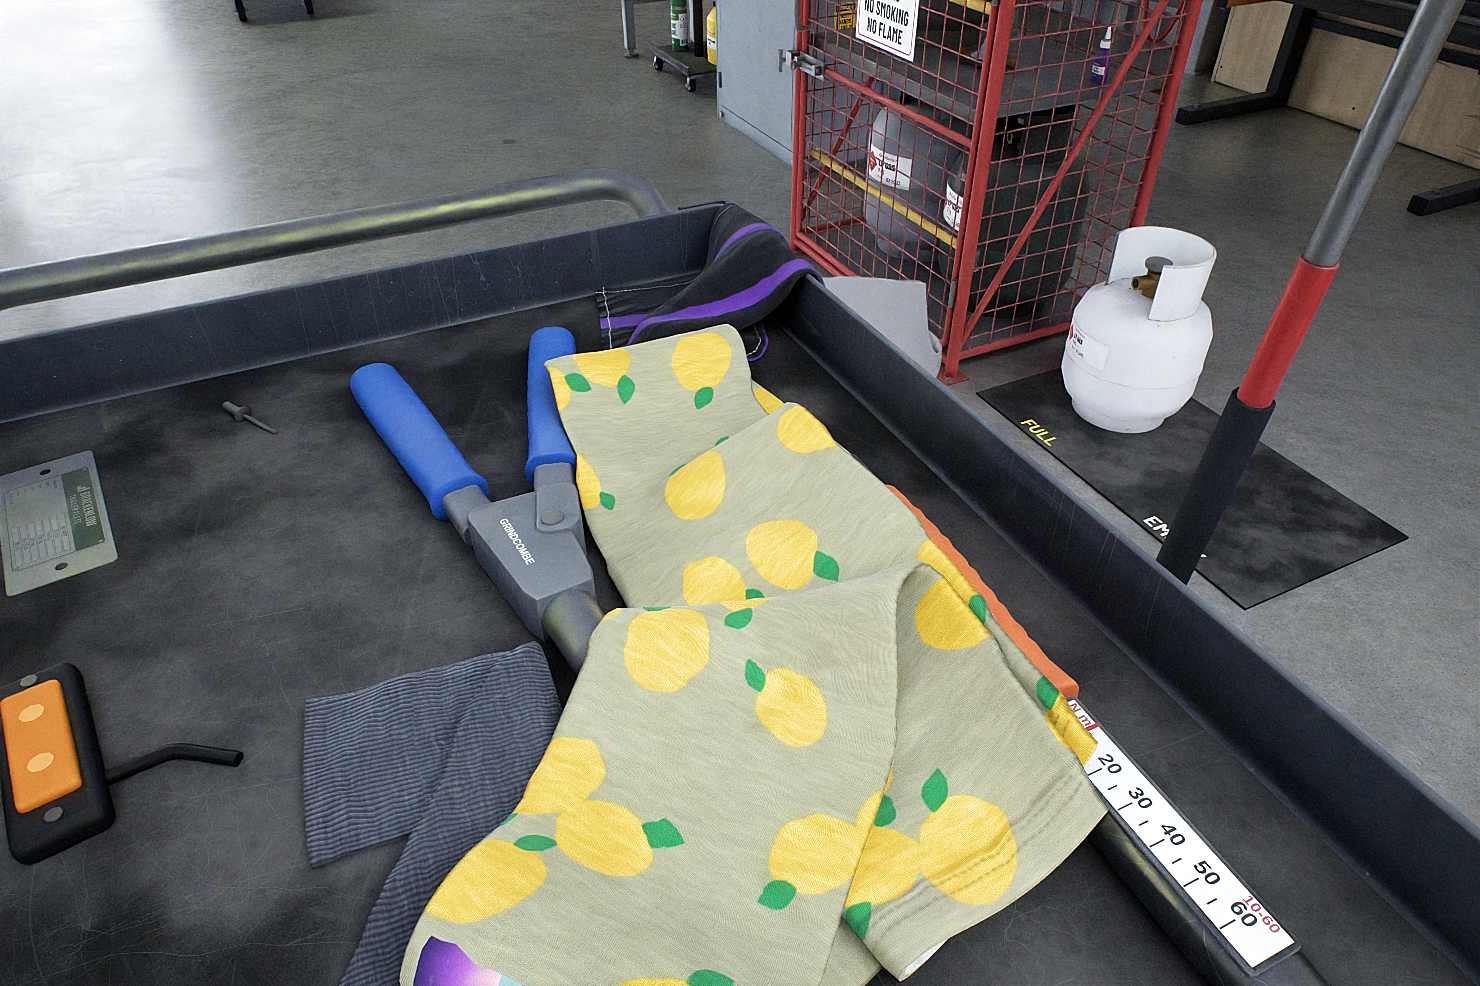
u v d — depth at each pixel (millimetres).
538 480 453
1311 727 322
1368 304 2390
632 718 344
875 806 318
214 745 359
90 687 380
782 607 370
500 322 610
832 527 403
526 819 315
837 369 559
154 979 292
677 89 3811
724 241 615
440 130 3442
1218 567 1644
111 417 529
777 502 430
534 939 271
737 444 449
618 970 266
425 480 452
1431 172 3079
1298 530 1718
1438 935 299
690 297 573
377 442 509
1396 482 1834
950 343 2078
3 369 514
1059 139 2028
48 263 568
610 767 333
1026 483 427
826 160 2416
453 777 334
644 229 633
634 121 3509
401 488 478
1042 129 2001
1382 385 2100
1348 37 3335
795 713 348
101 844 327
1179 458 1887
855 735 339
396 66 4085
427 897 304
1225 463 1039
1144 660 387
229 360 563
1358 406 2037
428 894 304
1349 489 1818
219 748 353
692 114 3568
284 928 304
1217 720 361
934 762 332
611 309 621
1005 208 2053
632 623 367
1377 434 1957
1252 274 2521
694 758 331
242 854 324
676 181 3050
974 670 340
